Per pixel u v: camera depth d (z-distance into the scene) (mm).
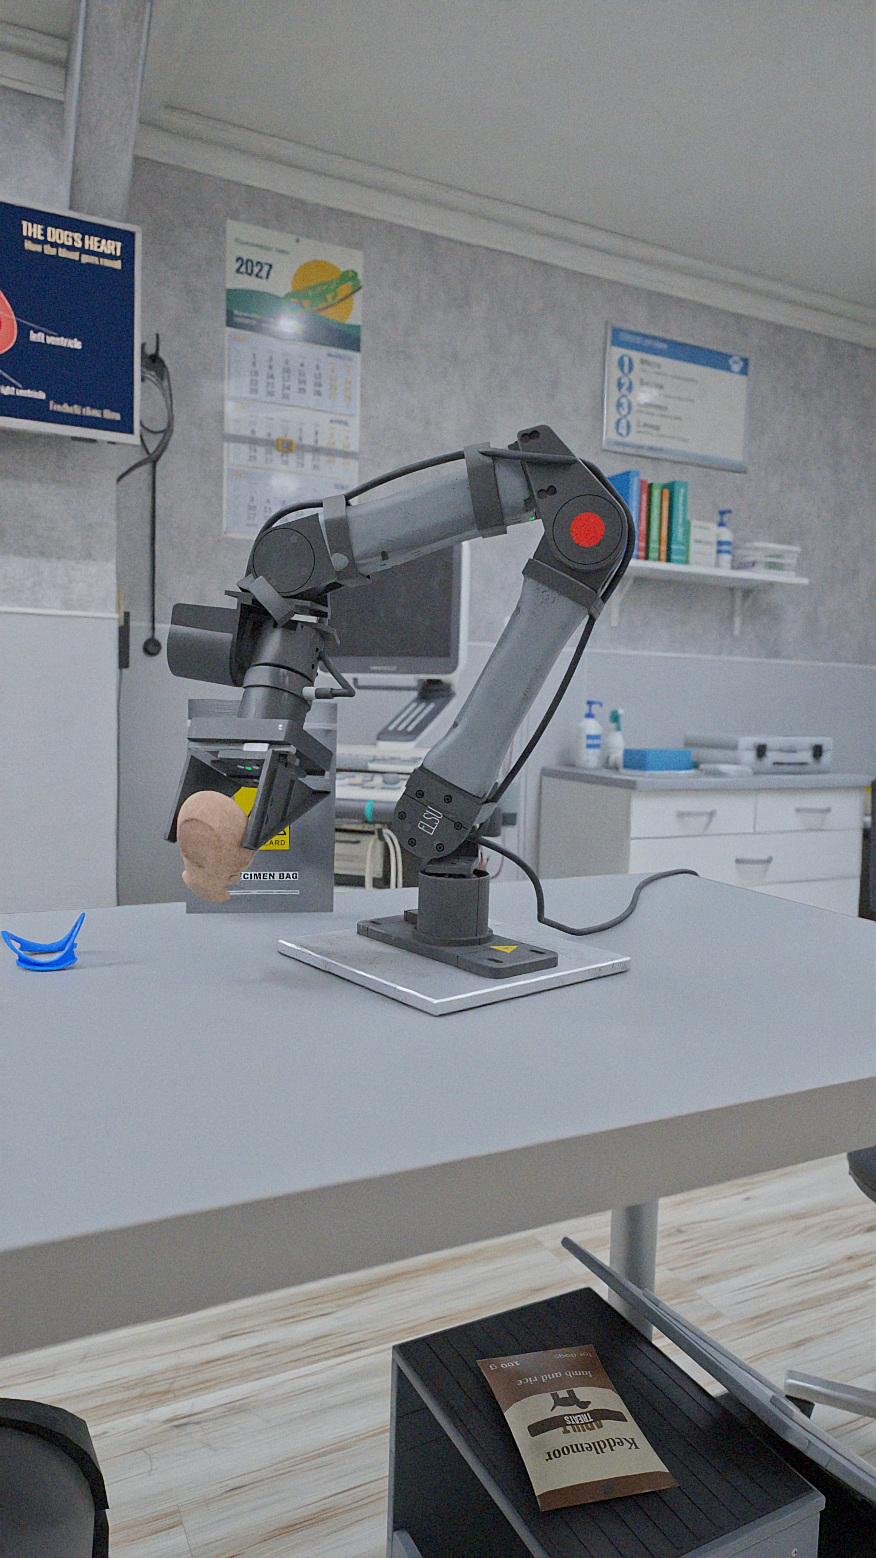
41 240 1976
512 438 2922
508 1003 747
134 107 1943
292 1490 1349
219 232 2508
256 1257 448
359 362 2697
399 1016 708
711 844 2782
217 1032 664
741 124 2330
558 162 2518
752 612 3381
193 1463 1391
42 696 2186
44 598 2176
